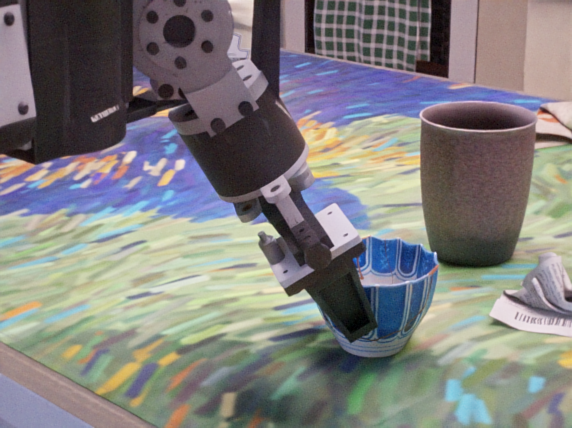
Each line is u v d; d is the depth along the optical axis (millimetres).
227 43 531
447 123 787
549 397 591
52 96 463
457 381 608
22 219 862
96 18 467
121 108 499
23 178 960
